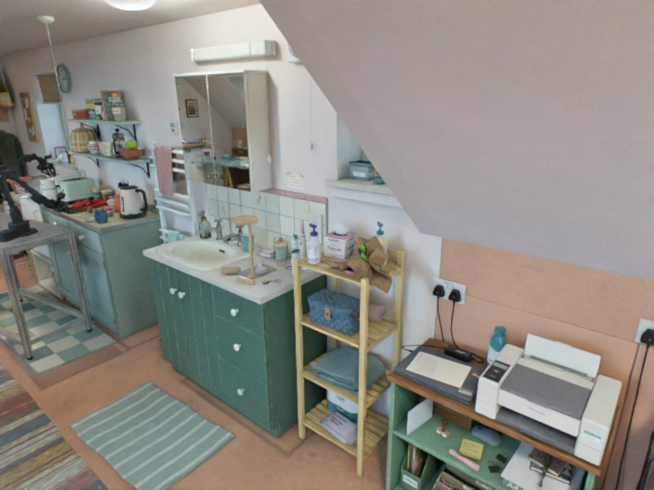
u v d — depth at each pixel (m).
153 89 3.010
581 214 1.250
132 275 3.273
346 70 1.119
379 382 2.125
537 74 0.868
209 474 2.117
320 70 1.167
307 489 2.031
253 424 2.437
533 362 1.566
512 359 1.583
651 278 1.409
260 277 2.220
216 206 2.861
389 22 0.912
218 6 2.253
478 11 0.797
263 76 2.271
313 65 1.160
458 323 1.925
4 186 2.947
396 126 1.252
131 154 3.152
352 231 2.183
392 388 1.757
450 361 1.786
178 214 3.209
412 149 1.328
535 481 1.528
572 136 0.982
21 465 2.172
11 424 2.447
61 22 2.689
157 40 2.839
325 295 2.068
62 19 2.587
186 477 2.101
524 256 1.667
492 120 1.050
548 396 1.388
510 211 1.412
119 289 3.215
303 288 2.238
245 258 2.475
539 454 1.610
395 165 1.467
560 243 1.461
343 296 2.057
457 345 1.957
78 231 3.255
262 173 2.399
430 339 1.992
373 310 2.066
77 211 3.448
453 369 1.734
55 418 2.496
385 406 2.339
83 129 3.609
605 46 0.751
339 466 2.156
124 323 3.299
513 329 1.769
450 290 1.898
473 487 1.838
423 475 1.901
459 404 1.572
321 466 2.157
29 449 2.271
